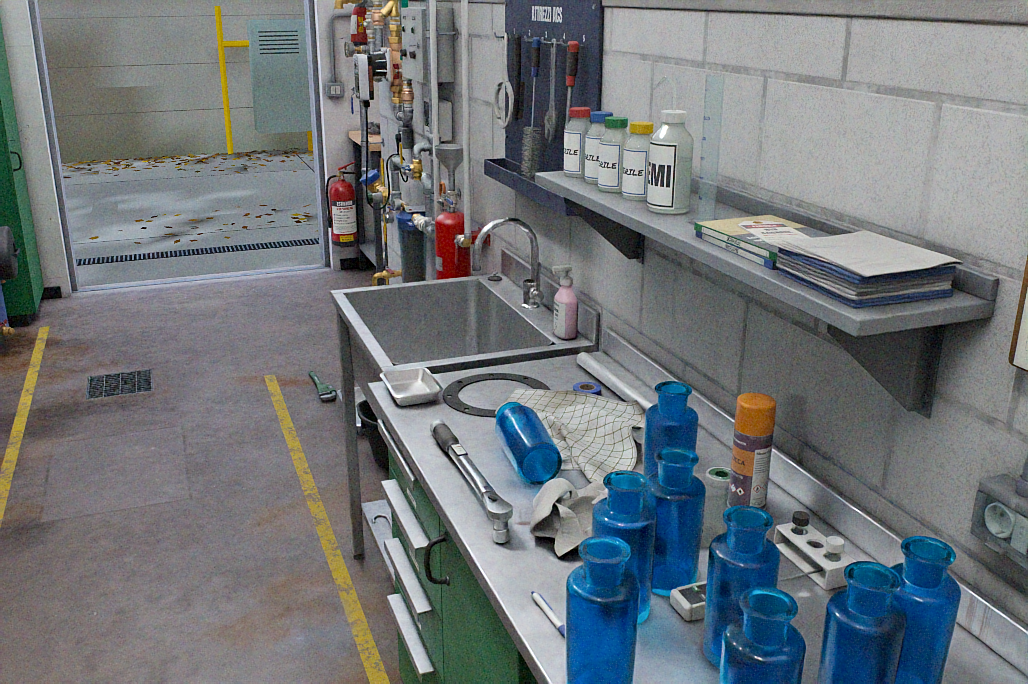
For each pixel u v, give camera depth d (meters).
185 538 3.197
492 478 1.729
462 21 2.725
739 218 1.549
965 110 1.228
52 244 5.608
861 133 1.417
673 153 1.644
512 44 2.672
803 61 1.522
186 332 5.133
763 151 1.653
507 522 1.523
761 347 1.729
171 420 4.081
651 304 2.107
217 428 4.006
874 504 1.488
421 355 2.933
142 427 4.013
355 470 2.974
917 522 1.401
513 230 2.877
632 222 1.671
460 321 2.948
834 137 1.475
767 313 1.699
